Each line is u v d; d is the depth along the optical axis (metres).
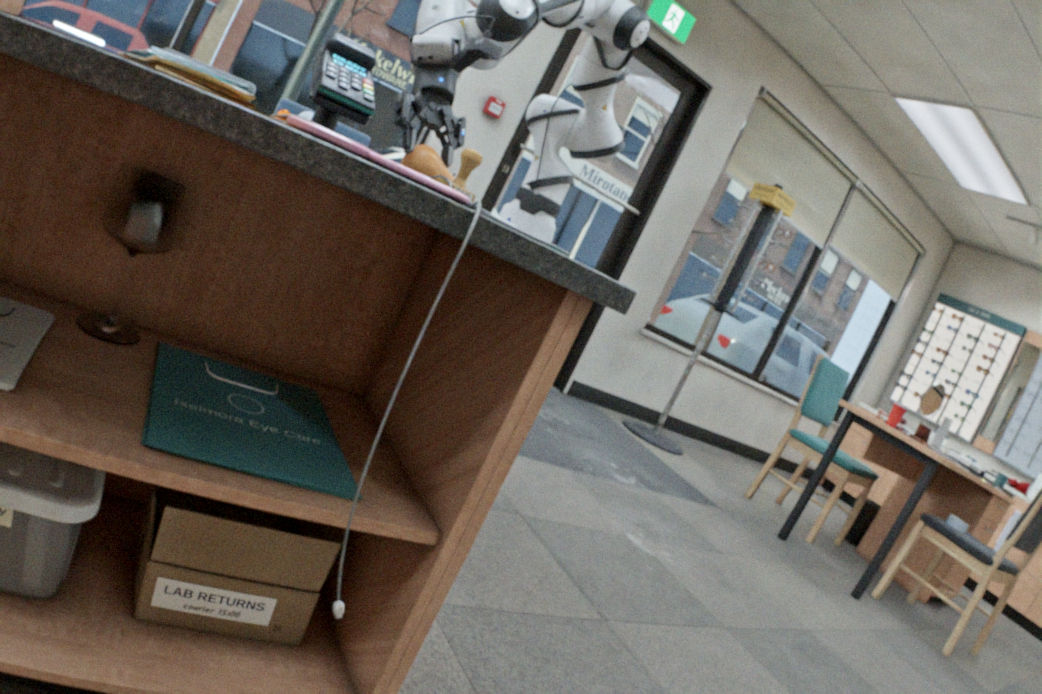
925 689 2.083
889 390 5.801
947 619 3.220
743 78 3.893
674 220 4.066
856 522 3.944
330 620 1.023
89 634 0.718
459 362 0.906
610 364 4.264
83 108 0.785
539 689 1.238
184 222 0.917
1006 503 3.345
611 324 4.150
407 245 1.092
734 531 2.989
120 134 0.825
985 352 5.046
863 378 5.654
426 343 1.007
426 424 0.933
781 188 3.847
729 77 3.846
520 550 1.806
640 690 1.388
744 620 2.029
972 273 5.360
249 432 0.799
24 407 0.581
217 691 0.759
